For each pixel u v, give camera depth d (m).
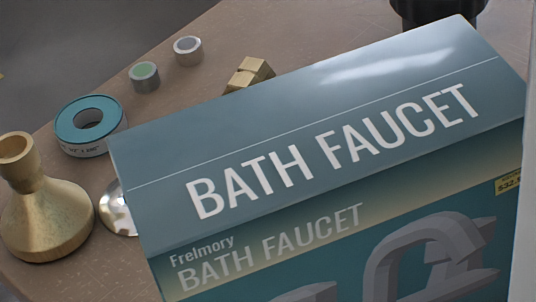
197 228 0.384
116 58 2.240
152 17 2.348
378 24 0.743
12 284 0.598
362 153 0.402
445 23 0.462
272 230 0.394
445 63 0.439
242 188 0.397
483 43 0.446
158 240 0.382
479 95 0.419
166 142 0.425
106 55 2.256
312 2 0.778
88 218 0.608
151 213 0.394
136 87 0.717
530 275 0.183
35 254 0.593
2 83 2.234
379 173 0.396
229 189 0.398
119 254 0.601
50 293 0.584
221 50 0.747
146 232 0.386
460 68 0.435
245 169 0.405
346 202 0.400
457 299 0.493
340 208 0.402
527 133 0.157
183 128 0.431
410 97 0.425
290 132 0.419
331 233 0.411
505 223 0.460
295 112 0.428
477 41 0.448
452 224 0.443
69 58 2.269
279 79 0.447
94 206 0.636
